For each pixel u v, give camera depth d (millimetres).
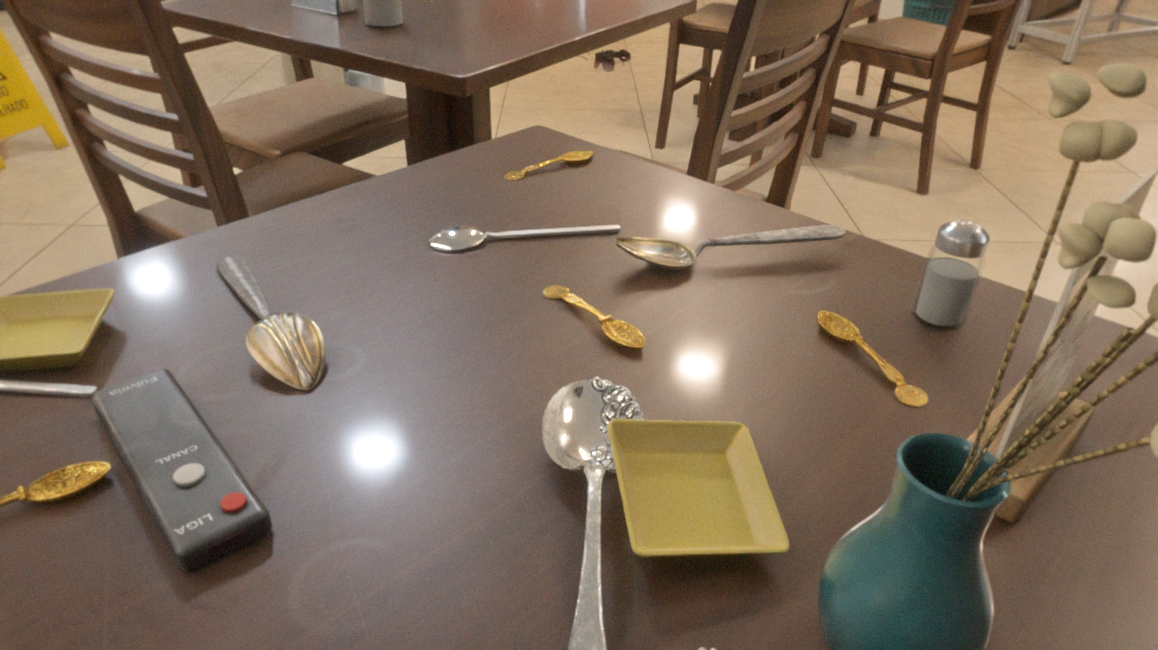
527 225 754
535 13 1538
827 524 445
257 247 702
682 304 640
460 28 1417
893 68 2657
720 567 417
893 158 3027
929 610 316
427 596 397
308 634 377
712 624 388
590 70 3942
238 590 397
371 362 562
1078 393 239
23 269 2147
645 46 4377
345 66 1289
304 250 700
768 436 506
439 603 394
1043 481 458
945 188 2792
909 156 3049
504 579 407
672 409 527
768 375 562
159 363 555
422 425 506
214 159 1079
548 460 482
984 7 2505
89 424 499
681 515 430
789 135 1426
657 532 419
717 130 1109
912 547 315
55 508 439
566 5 1608
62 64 1230
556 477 470
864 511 454
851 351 590
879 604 325
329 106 1936
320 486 459
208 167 1077
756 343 595
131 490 452
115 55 3942
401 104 1964
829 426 516
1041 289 2203
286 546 421
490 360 568
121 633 375
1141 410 539
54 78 1227
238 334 587
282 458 478
